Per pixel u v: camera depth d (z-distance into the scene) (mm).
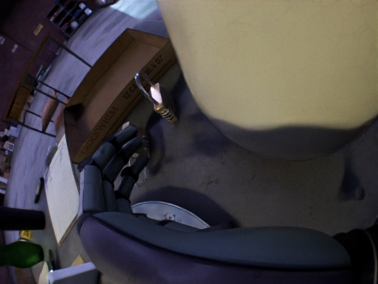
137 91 278
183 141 232
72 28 5273
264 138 73
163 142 246
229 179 189
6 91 4479
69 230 291
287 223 145
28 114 4790
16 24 3163
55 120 1751
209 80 63
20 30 3501
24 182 2751
